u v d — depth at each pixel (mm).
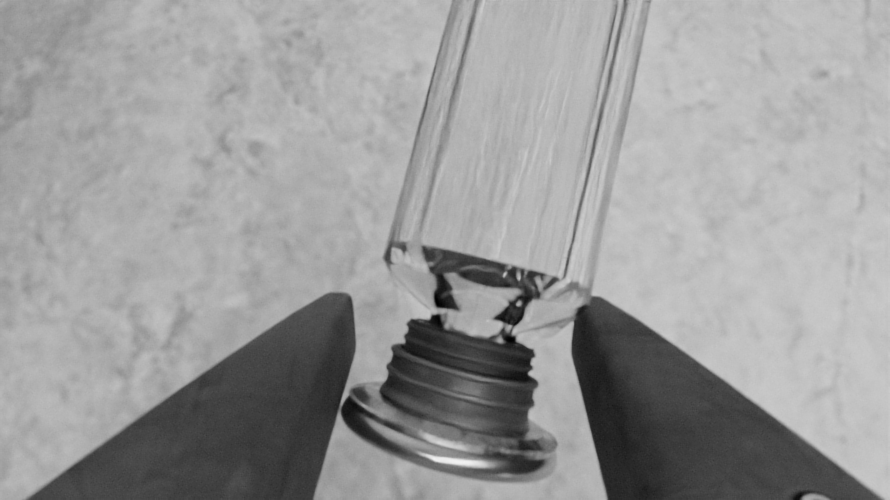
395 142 287
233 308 269
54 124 292
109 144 289
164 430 65
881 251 271
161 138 289
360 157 285
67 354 265
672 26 300
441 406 80
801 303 265
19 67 300
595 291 268
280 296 270
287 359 79
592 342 86
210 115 292
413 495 249
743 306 266
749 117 288
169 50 301
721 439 62
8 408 259
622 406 71
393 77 295
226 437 63
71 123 292
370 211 279
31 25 306
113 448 62
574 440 253
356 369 261
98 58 301
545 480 249
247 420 66
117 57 301
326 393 81
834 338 261
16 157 288
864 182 279
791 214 275
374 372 261
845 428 252
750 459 59
